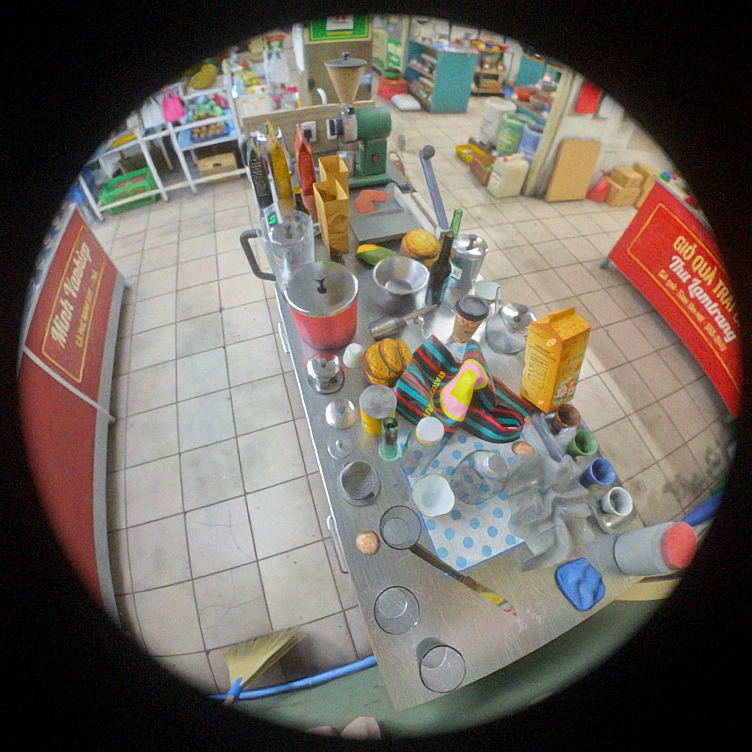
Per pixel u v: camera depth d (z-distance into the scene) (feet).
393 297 3.029
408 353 2.456
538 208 9.038
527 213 8.846
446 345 2.754
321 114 4.089
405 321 2.792
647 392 5.881
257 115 3.823
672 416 5.619
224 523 4.471
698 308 5.606
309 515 4.596
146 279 6.975
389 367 2.335
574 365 2.141
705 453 5.212
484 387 2.244
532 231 8.384
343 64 2.802
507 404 2.463
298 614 3.928
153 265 7.226
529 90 9.163
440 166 10.059
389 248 3.397
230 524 4.470
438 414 2.276
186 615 3.803
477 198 9.102
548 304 6.964
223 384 5.643
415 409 2.248
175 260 7.319
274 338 6.203
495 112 9.367
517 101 9.421
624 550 1.838
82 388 4.436
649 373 6.121
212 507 4.575
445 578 1.858
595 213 9.177
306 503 4.680
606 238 8.500
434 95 12.063
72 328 4.465
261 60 15.731
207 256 7.406
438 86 11.770
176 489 4.672
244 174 9.484
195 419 5.280
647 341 6.567
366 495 1.926
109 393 5.138
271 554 4.298
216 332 6.232
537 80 12.721
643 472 5.044
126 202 8.259
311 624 3.875
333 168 3.354
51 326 3.928
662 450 5.255
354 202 3.837
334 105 4.039
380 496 2.103
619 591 1.801
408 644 1.672
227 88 6.836
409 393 2.250
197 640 3.651
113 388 5.504
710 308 5.328
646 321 6.883
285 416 5.378
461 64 11.142
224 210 8.422
